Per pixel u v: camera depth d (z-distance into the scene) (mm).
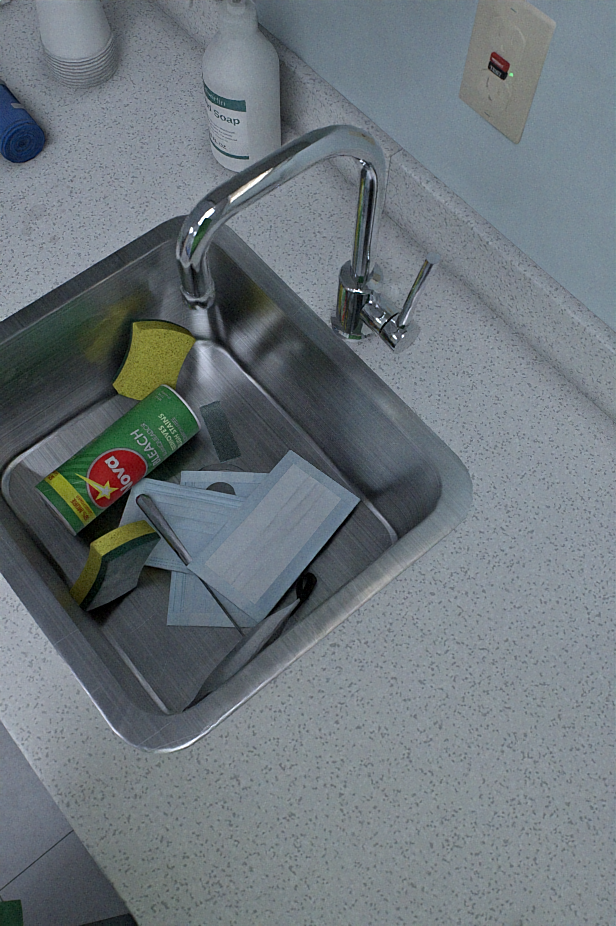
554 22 622
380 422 837
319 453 992
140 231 910
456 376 841
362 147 627
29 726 698
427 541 767
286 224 917
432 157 832
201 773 685
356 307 811
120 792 678
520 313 837
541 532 775
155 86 998
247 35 812
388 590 750
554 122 682
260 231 912
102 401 1015
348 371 839
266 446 996
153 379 978
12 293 875
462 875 657
